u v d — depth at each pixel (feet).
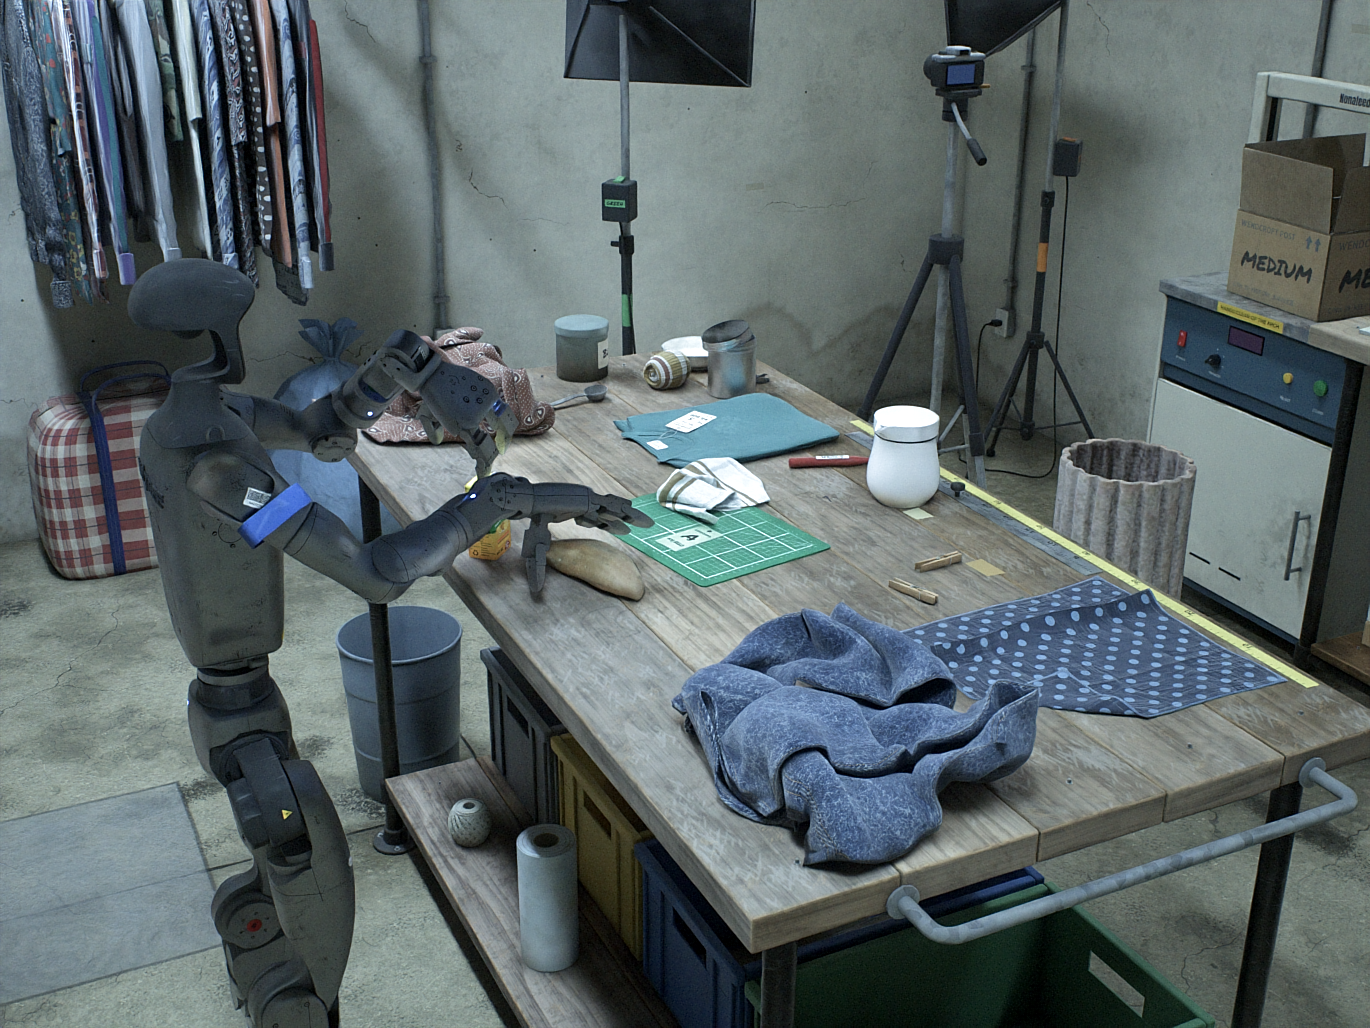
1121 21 14.885
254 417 6.769
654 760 5.525
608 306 16.086
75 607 13.085
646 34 12.208
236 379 6.159
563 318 9.379
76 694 11.767
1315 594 11.096
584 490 6.624
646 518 6.790
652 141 15.666
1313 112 13.013
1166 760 5.543
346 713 11.533
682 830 5.137
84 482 13.208
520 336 15.774
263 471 5.876
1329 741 5.665
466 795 9.606
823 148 16.541
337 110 14.219
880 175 16.962
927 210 17.384
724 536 7.268
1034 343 14.814
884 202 17.103
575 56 12.724
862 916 4.919
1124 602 6.562
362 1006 8.655
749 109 16.009
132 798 10.505
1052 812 5.243
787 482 7.904
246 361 14.651
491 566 6.980
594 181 15.544
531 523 6.652
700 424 8.567
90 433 13.133
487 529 6.426
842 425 8.667
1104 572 6.953
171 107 12.017
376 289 14.956
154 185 12.097
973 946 7.379
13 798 10.498
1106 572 6.953
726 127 15.967
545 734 8.760
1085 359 16.166
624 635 6.385
